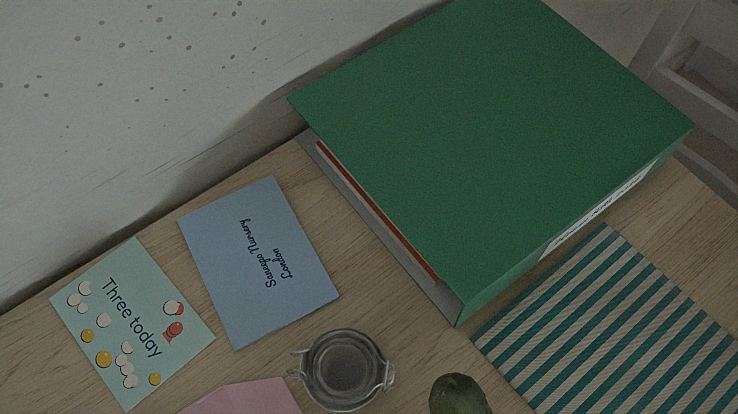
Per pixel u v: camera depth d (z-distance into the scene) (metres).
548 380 0.529
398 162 0.559
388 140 0.572
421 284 0.576
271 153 0.655
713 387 0.523
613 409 0.515
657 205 0.618
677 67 1.639
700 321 0.552
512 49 0.627
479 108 0.589
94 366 0.541
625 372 0.531
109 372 0.538
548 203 0.536
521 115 0.585
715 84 1.626
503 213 0.532
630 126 0.577
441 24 0.646
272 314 0.559
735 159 1.513
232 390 0.526
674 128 0.575
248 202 0.618
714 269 0.582
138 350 0.548
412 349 0.547
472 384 0.447
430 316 0.563
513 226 0.525
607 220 0.610
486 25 0.645
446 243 0.518
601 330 0.550
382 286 0.578
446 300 0.568
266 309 0.562
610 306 0.561
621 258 0.585
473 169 0.555
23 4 0.376
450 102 0.593
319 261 0.584
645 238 0.600
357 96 0.598
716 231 0.602
